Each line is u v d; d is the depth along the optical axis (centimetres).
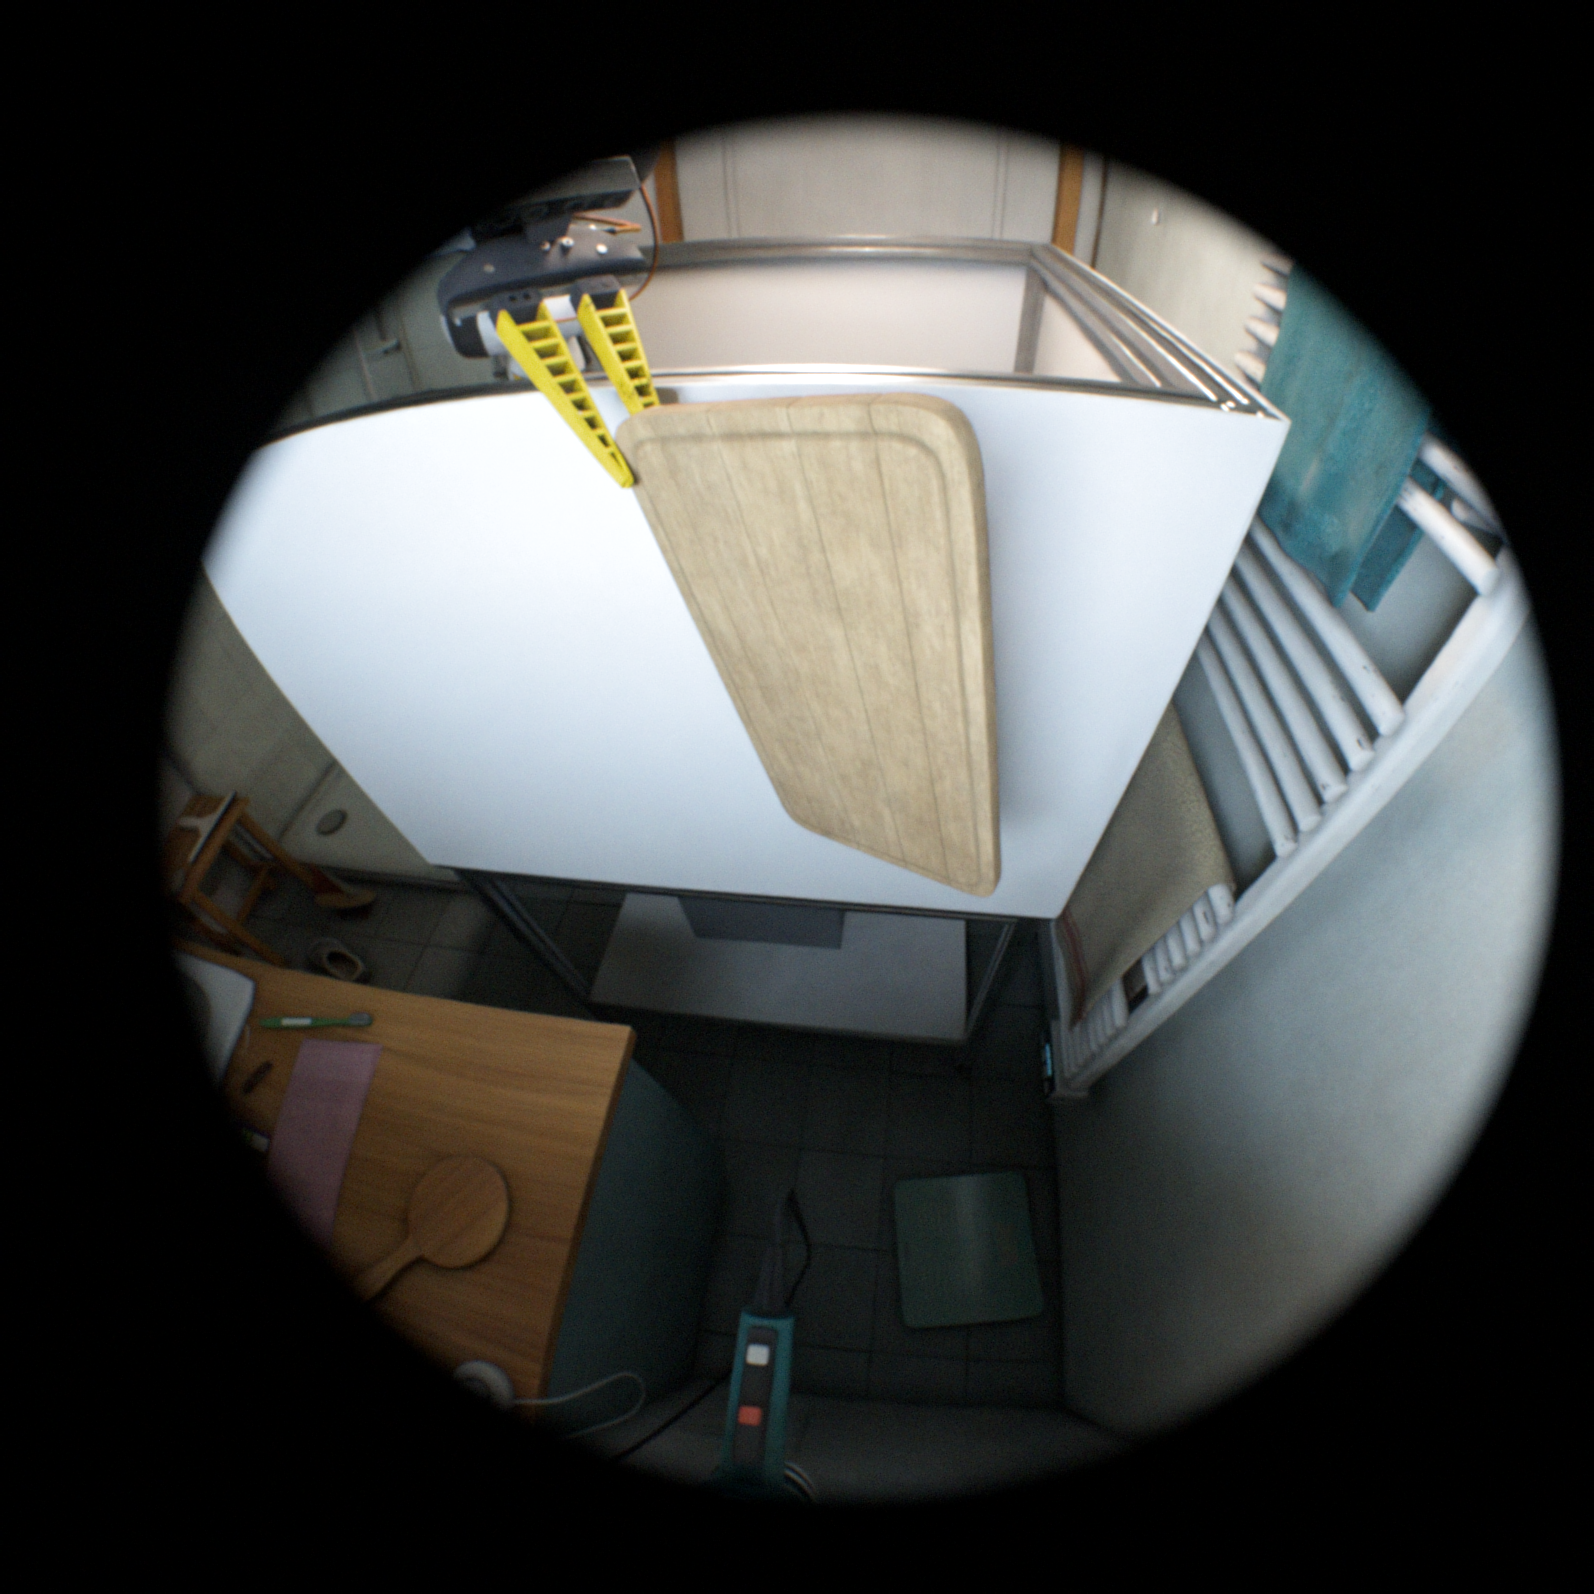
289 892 182.1
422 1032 71.9
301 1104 64.6
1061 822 68.6
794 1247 126.0
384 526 46.3
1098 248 134.3
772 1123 142.8
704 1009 137.4
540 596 51.2
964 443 23.1
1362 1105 47.5
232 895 171.5
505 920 109.0
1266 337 52.0
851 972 143.0
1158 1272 79.7
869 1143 139.9
